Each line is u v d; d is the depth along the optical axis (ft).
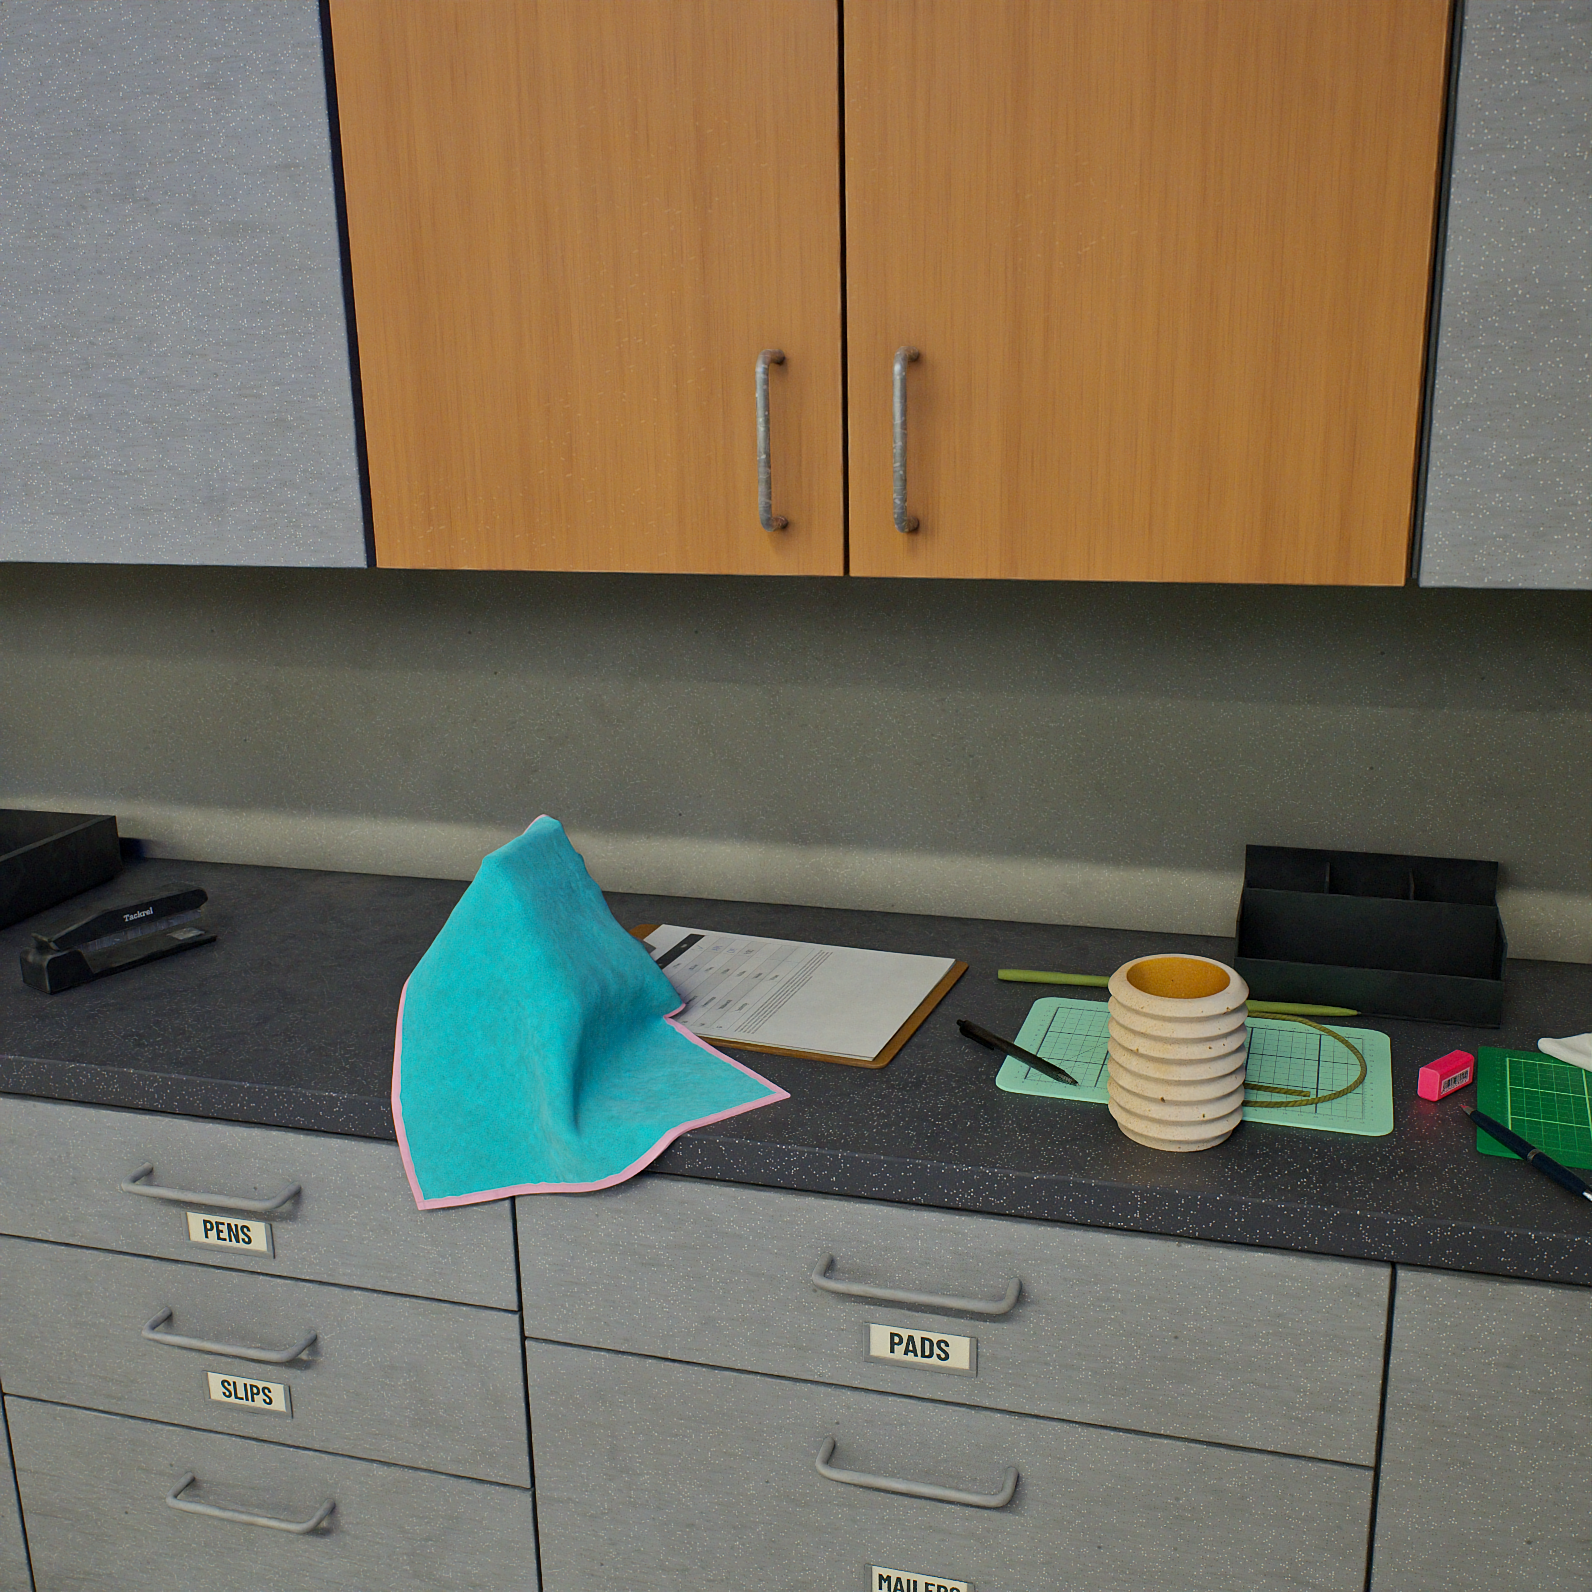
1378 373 2.830
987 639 4.730
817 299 3.059
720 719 5.020
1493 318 2.760
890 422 3.081
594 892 3.984
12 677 5.705
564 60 3.075
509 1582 4.071
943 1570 3.708
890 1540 3.727
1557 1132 3.505
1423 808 4.517
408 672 5.274
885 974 4.468
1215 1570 3.517
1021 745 4.782
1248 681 4.559
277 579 5.318
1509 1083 3.745
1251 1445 3.418
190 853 5.689
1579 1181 3.232
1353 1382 3.319
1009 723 4.775
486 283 3.228
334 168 3.262
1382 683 4.463
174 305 3.426
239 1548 4.296
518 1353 3.881
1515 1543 3.312
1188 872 4.743
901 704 4.850
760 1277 3.642
